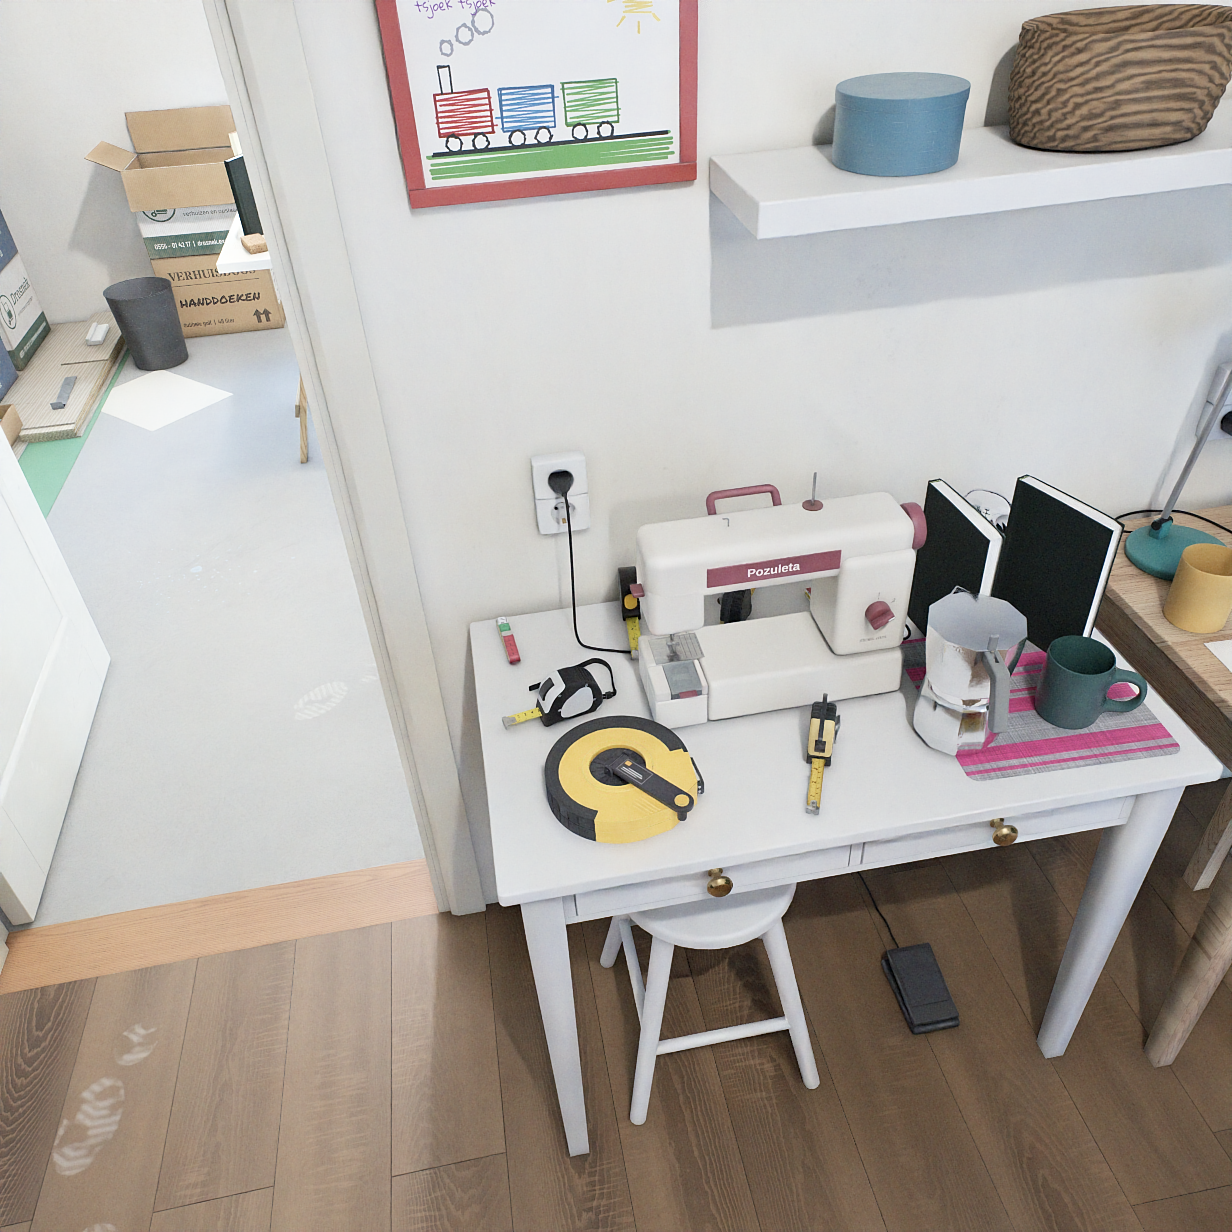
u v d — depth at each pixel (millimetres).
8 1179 1712
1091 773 1313
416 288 1322
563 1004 1409
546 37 1162
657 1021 1615
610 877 1221
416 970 1980
